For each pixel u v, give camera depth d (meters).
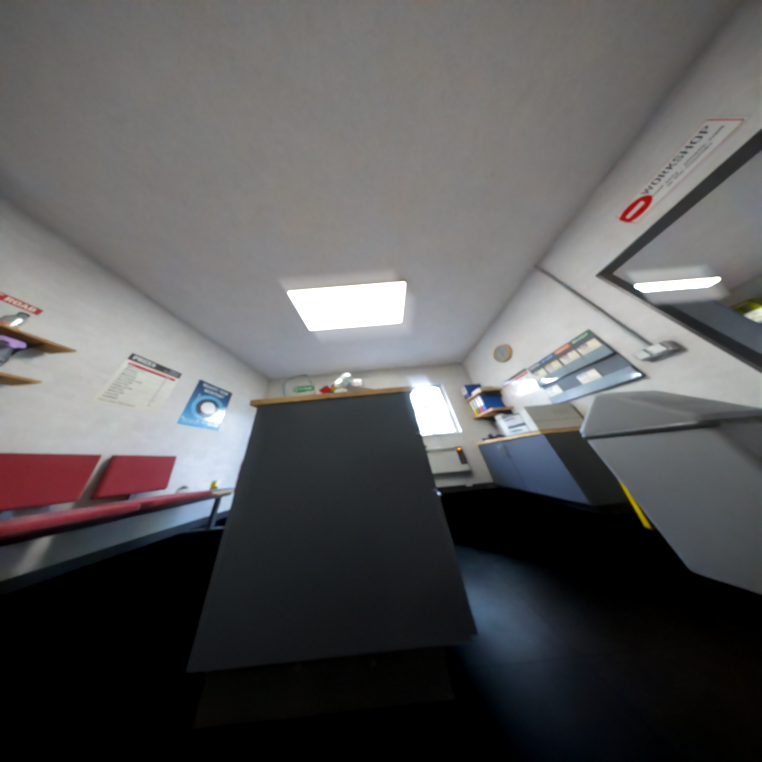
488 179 1.183
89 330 1.324
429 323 2.421
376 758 0.301
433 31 0.755
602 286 1.320
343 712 0.360
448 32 0.760
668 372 1.086
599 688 0.360
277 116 0.906
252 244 1.405
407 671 0.384
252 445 0.651
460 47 0.790
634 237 1.134
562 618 0.511
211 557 1.102
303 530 0.509
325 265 1.601
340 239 1.425
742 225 1.595
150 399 1.614
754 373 0.841
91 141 0.925
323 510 0.533
